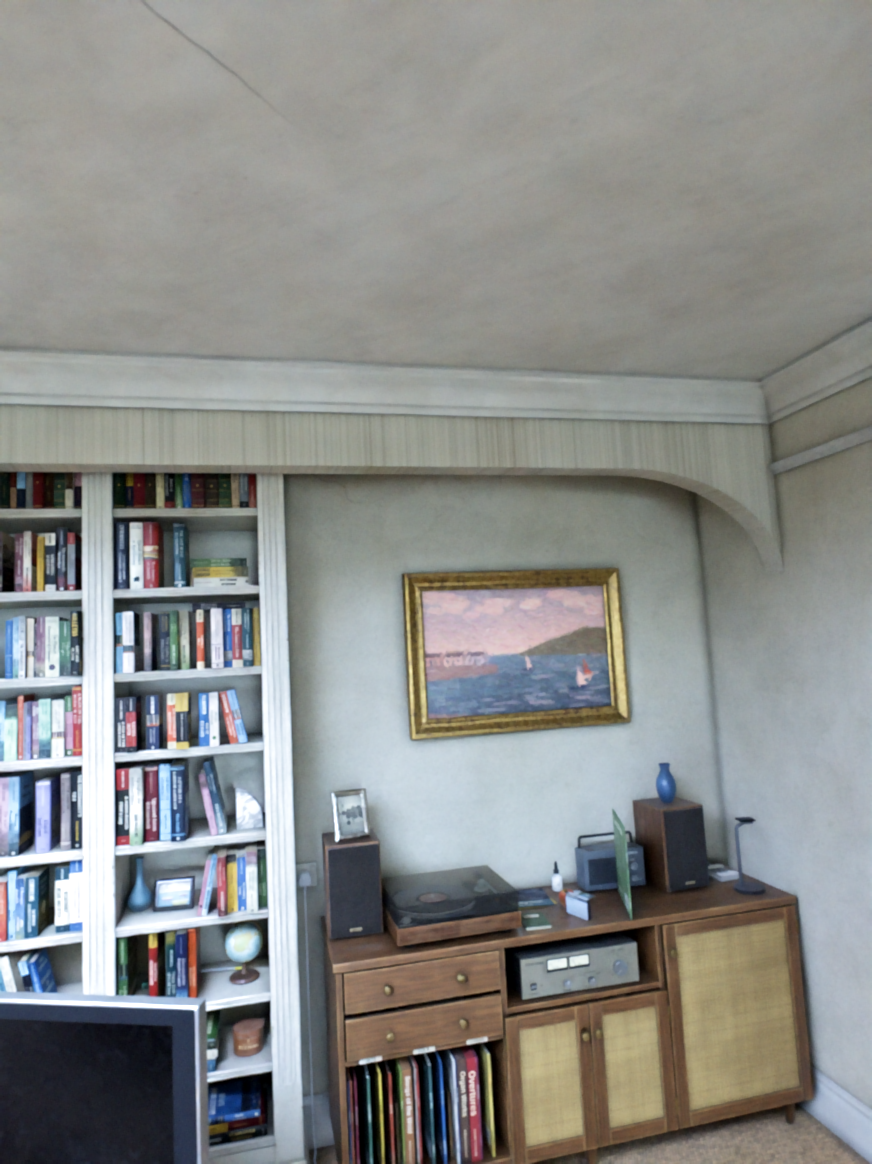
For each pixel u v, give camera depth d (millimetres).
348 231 1646
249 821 2509
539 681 3077
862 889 2485
